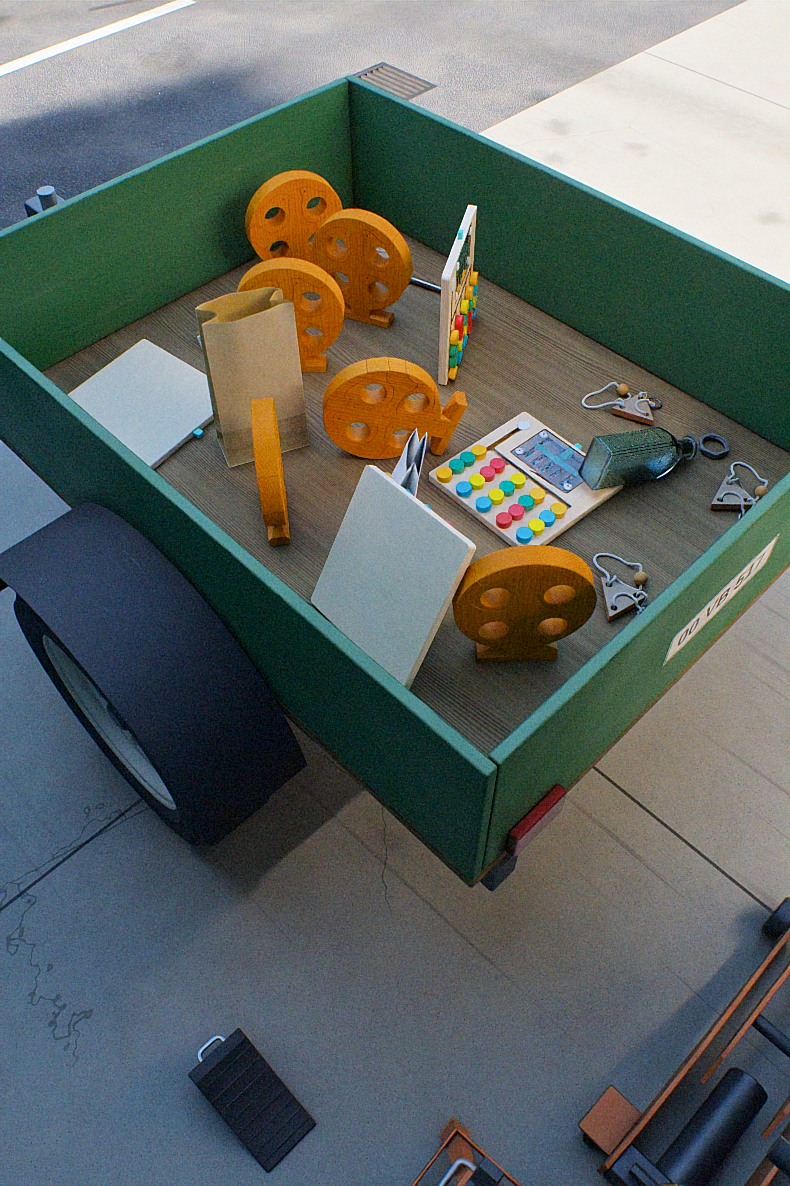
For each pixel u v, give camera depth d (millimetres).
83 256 1800
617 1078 1518
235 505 1663
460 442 1753
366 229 1798
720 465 1714
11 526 2246
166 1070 1530
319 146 2056
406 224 2141
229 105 3500
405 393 1613
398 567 1388
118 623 1351
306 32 3885
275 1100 1477
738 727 1905
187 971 1627
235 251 2060
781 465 1714
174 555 1394
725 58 3727
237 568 1224
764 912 1679
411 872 1732
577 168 3204
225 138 1873
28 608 1487
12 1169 1441
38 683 1981
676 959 1631
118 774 1854
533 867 1735
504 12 3995
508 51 3760
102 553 1417
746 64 3695
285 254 2001
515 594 1331
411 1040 1557
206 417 1775
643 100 3504
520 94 3533
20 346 1814
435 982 1613
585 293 1872
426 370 1876
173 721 1339
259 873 1732
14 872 1734
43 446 1593
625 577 1561
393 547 1395
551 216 1822
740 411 1758
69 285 1815
